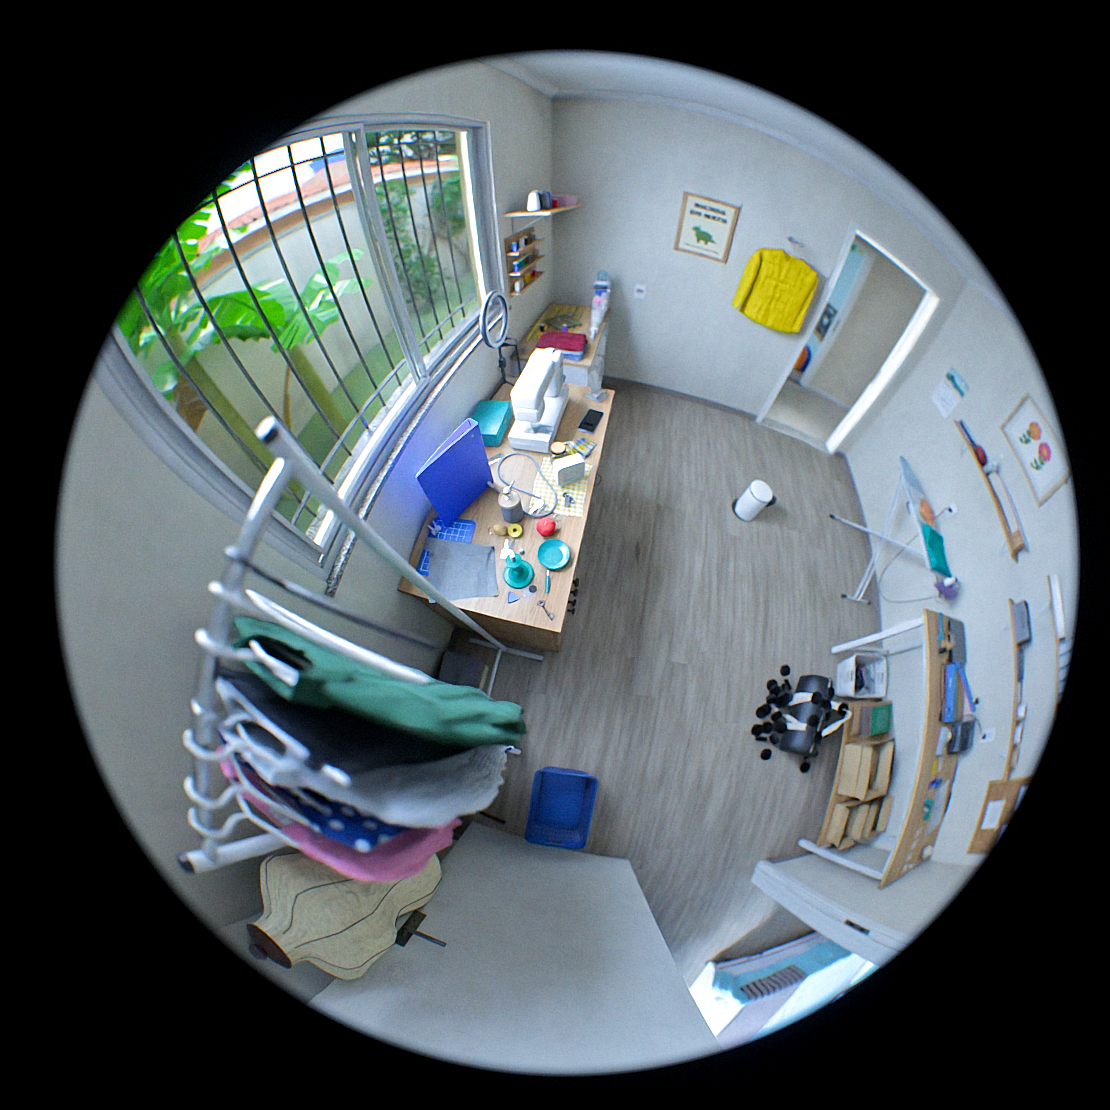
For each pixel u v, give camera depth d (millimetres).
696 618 1785
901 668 1325
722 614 1793
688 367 2218
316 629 369
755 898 998
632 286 1680
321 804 277
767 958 561
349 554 740
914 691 1127
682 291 1610
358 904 269
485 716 410
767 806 1304
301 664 348
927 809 446
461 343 1058
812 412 2661
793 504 2128
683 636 1745
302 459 270
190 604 277
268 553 476
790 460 2318
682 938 913
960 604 876
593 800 1217
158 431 154
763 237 987
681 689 1628
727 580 1878
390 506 920
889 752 970
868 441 1948
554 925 596
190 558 274
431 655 1436
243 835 261
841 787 1106
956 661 726
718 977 511
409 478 990
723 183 726
